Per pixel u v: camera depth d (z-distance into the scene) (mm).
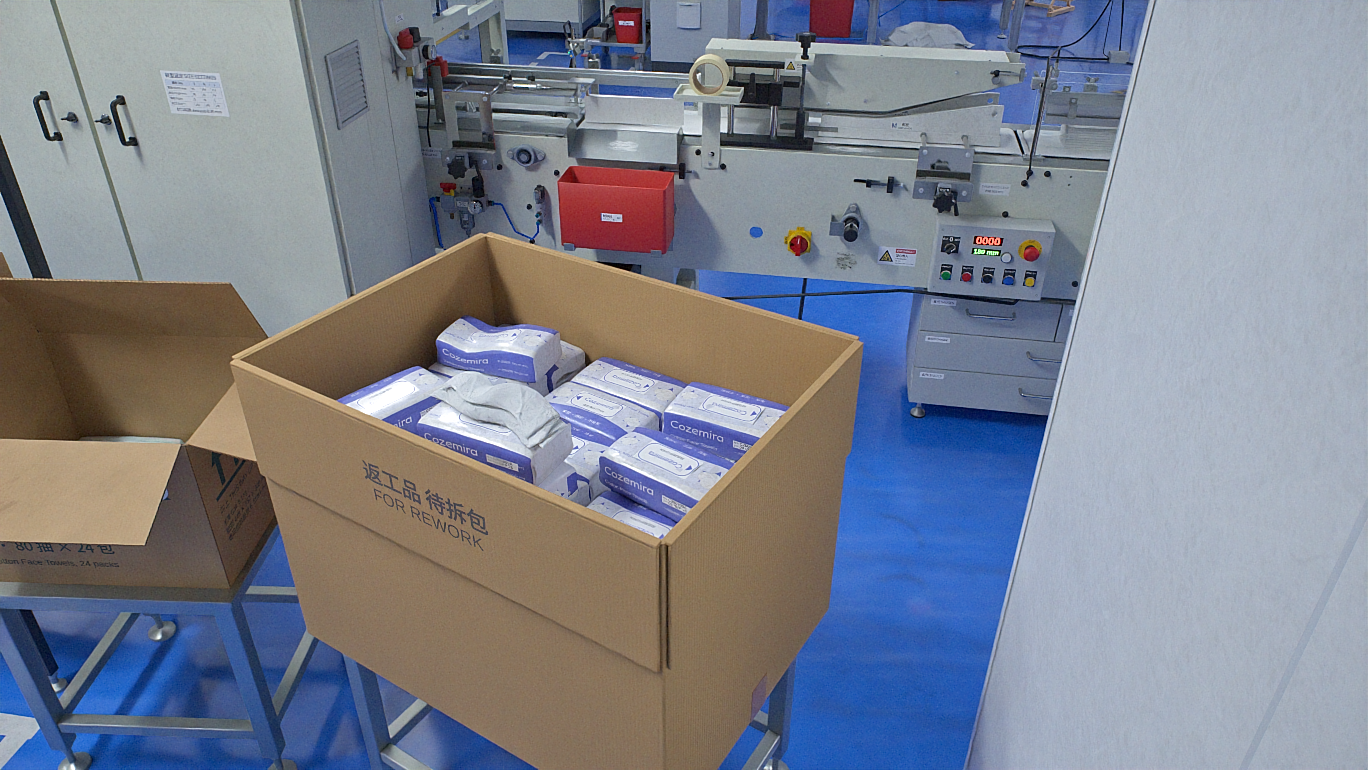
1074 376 1046
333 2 2285
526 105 3007
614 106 2818
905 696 2156
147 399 1948
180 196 2446
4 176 1893
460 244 1761
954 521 2658
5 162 1890
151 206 2477
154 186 2445
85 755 2009
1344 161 520
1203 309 699
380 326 1639
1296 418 545
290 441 1417
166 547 1683
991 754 1288
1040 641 1082
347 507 1414
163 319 1819
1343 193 518
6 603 1742
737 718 1487
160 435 1993
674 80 2878
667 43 6372
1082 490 971
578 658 1278
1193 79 766
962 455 2914
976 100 2752
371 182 2552
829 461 1485
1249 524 591
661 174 2727
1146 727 731
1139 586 776
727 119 2706
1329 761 478
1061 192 2596
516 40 7344
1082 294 1042
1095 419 949
